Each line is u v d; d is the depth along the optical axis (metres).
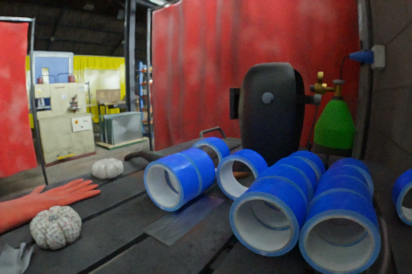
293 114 0.476
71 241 0.235
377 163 0.561
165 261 0.231
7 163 1.431
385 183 0.414
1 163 1.369
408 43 0.472
